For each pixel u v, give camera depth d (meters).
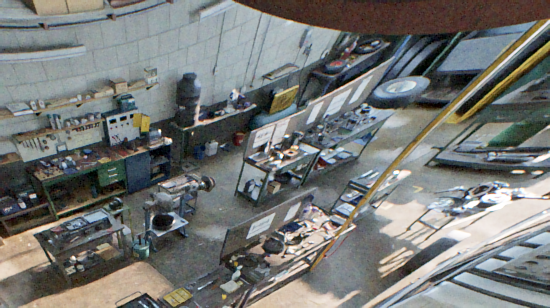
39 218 5.610
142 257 5.112
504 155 6.520
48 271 4.970
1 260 5.110
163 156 6.232
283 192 6.415
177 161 6.770
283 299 4.663
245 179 6.710
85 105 5.128
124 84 4.993
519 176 6.405
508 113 6.160
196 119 6.077
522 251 2.699
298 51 7.116
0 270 4.970
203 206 6.102
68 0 3.958
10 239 5.432
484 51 7.598
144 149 5.725
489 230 5.593
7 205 5.040
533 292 2.402
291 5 1.679
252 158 5.586
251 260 3.962
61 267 4.357
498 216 5.795
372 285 4.854
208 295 3.643
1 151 4.911
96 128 5.480
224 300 3.598
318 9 1.614
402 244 5.441
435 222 5.785
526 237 2.480
